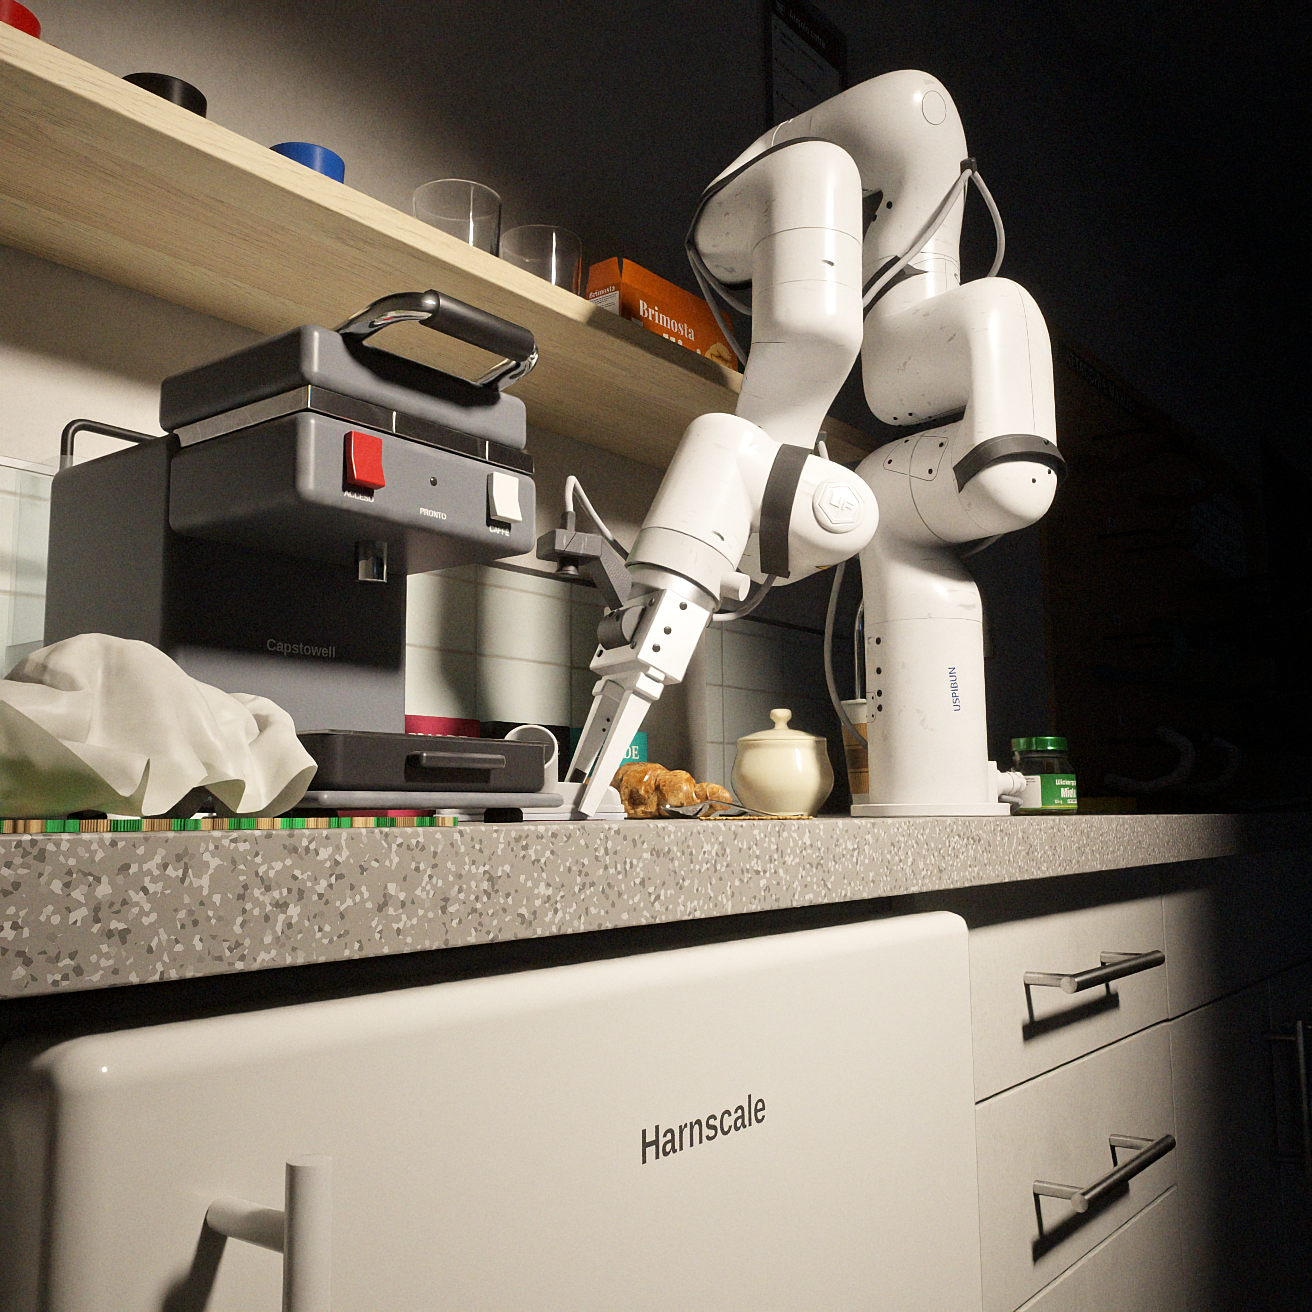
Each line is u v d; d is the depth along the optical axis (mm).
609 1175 480
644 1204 494
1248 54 3244
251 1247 358
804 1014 597
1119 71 3313
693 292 1709
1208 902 1290
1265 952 1457
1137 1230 1046
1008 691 2451
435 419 701
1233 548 3893
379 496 657
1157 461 3323
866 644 1051
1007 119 2704
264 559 729
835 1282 599
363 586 785
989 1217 828
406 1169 404
